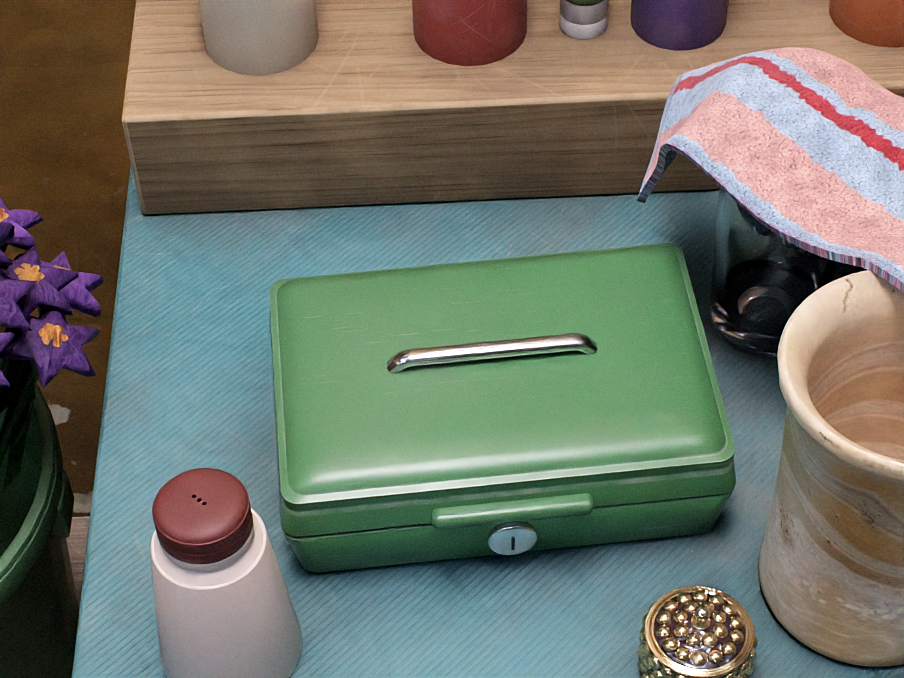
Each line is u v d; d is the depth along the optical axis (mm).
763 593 810
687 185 982
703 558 830
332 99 939
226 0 919
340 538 799
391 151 956
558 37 967
